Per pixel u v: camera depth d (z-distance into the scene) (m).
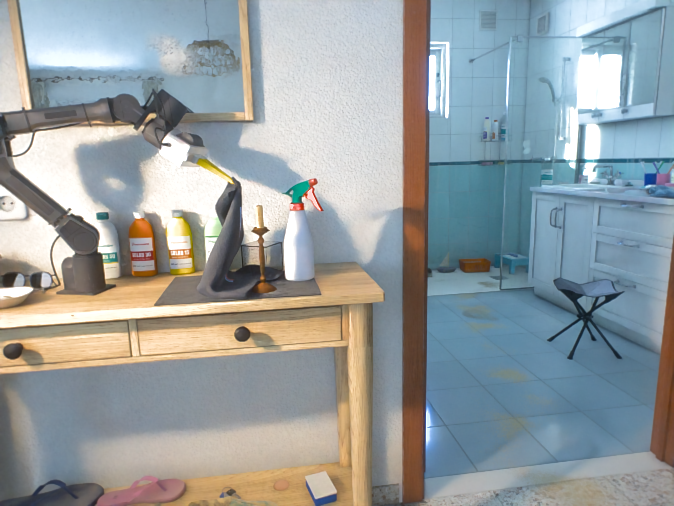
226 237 1.060
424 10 1.256
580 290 2.695
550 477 1.634
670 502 1.504
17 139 1.185
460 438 1.876
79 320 0.955
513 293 3.835
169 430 1.381
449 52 4.348
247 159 1.272
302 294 1.030
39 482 1.355
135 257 1.233
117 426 1.357
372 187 1.334
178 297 1.034
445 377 2.401
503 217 3.795
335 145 1.298
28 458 1.338
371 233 1.358
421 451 1.500
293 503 1.259
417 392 1.460
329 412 1.442
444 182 4.567
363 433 1.122
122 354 1.018
